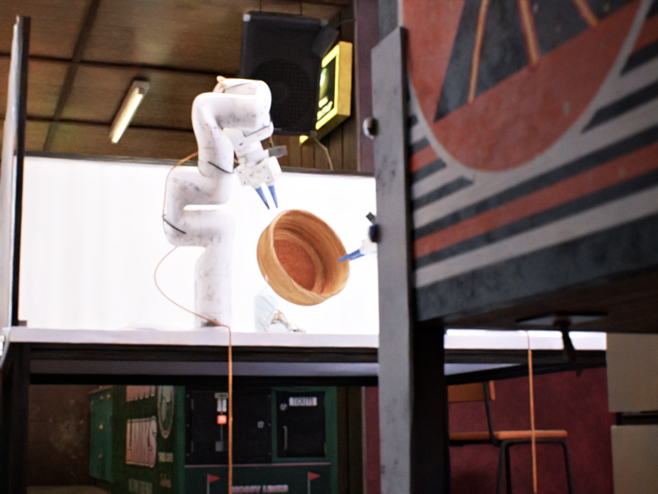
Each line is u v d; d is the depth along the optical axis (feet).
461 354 9.223
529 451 18.192
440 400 2.527
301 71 18.453
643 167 1.624
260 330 9.504
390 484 2.406
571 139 1.815
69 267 12.548
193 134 26.787
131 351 8.377
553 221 1.856
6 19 19.376
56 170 12.694
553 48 1.881
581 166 1.783
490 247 2.062
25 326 8.108
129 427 16.791
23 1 18.589
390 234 2.476
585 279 1.756
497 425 18.083
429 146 2.338
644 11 1.637
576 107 1.804
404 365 2.368
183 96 24.013
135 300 12.708
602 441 18.681
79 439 33.736
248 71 18.323
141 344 8.384
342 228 13.666
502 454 14.939
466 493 17.690
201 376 12.589
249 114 8.660
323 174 13.643
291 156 21.710
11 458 7.937
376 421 17.405
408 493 2.315
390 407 2.428
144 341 8.360
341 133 18.904
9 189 8.401
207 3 18.853
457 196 2.202
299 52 18.396
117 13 19.221
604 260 1.708
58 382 12.081
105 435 30.308
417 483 2.471
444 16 2.298
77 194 12.706
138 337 8.351
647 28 1.628
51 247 12.516
